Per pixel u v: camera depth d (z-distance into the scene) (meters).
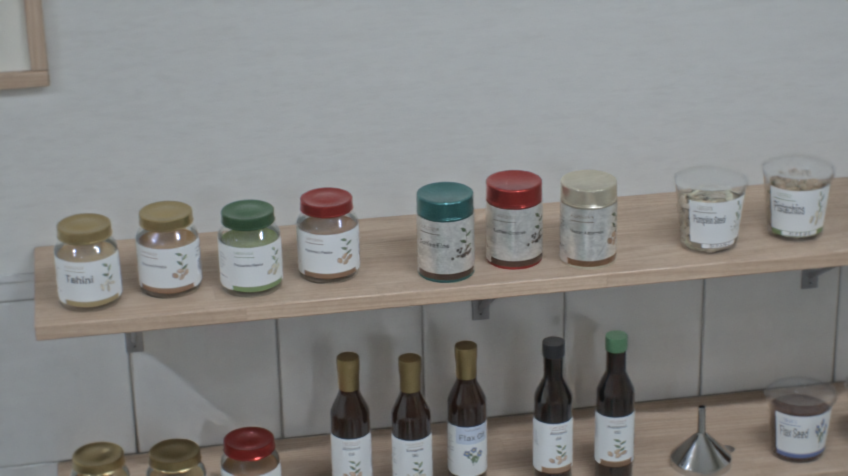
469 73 2.784
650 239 2.762
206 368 2.893
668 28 2.808
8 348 2.829
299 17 2.710
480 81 2.791
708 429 2.962
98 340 2.847
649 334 2.996
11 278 2.786
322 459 2.903
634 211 2.846
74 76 2.689
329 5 2.711
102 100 2.709
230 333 2.878
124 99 2.714
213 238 2.788
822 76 2.877
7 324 2.814
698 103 2.861
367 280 2.662
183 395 2.904
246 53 2.718
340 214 2.623
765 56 2.850
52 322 2.567
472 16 2.752
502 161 2.845
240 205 2.625
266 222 2.595
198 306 2.601
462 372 2.747
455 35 2.758
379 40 2.743
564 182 2.661
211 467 2.889
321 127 2.778
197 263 2.629
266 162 2.785
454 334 2.940
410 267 2.695
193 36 2.696
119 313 2.587
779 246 2.735
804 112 2.895
